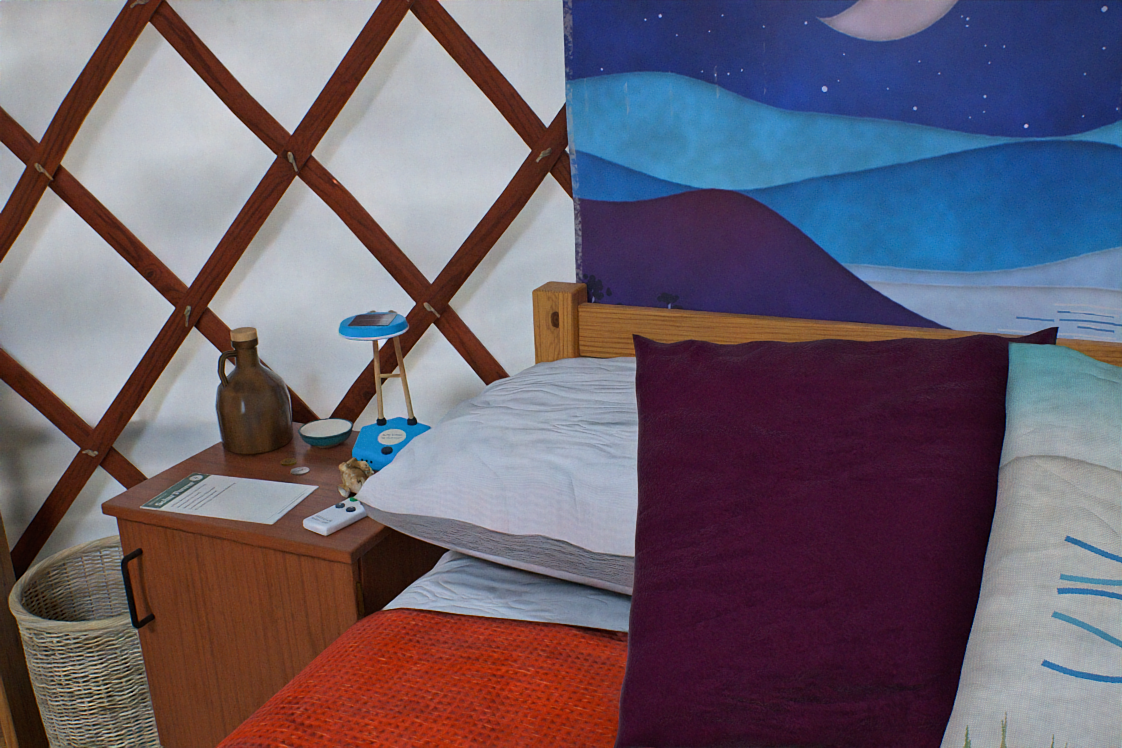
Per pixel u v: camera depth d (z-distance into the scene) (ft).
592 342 5.170
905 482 2.893
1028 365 2.896
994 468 2.878
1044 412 2.739
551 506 3.651
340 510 4.460
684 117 4.785
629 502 3.519
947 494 2.845
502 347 5.846
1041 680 2.367
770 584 2.894
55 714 5.270
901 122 4.415
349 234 5.754
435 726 3.145
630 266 5.185
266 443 5.193
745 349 3.256
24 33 5.427
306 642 4.496
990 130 4.326
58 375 6.004
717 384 3.197
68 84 5.534
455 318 5.701
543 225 5.592
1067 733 2.289
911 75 4.342
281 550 4.336
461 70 5.407
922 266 4.616
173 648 4.872
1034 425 2.732
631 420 3.813
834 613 2.818
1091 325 4.400
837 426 3.011
